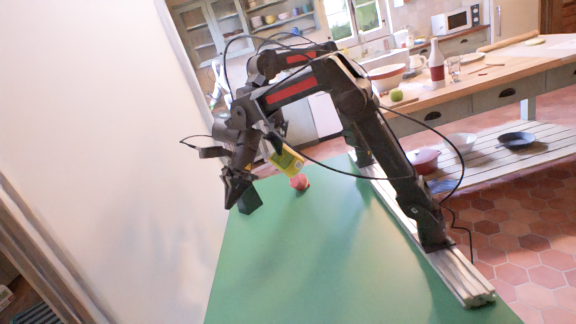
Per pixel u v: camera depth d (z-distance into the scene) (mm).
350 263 712
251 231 965
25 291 965
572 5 3833
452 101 1686
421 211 593
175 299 593
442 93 1631
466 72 1891
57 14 507
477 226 1883
